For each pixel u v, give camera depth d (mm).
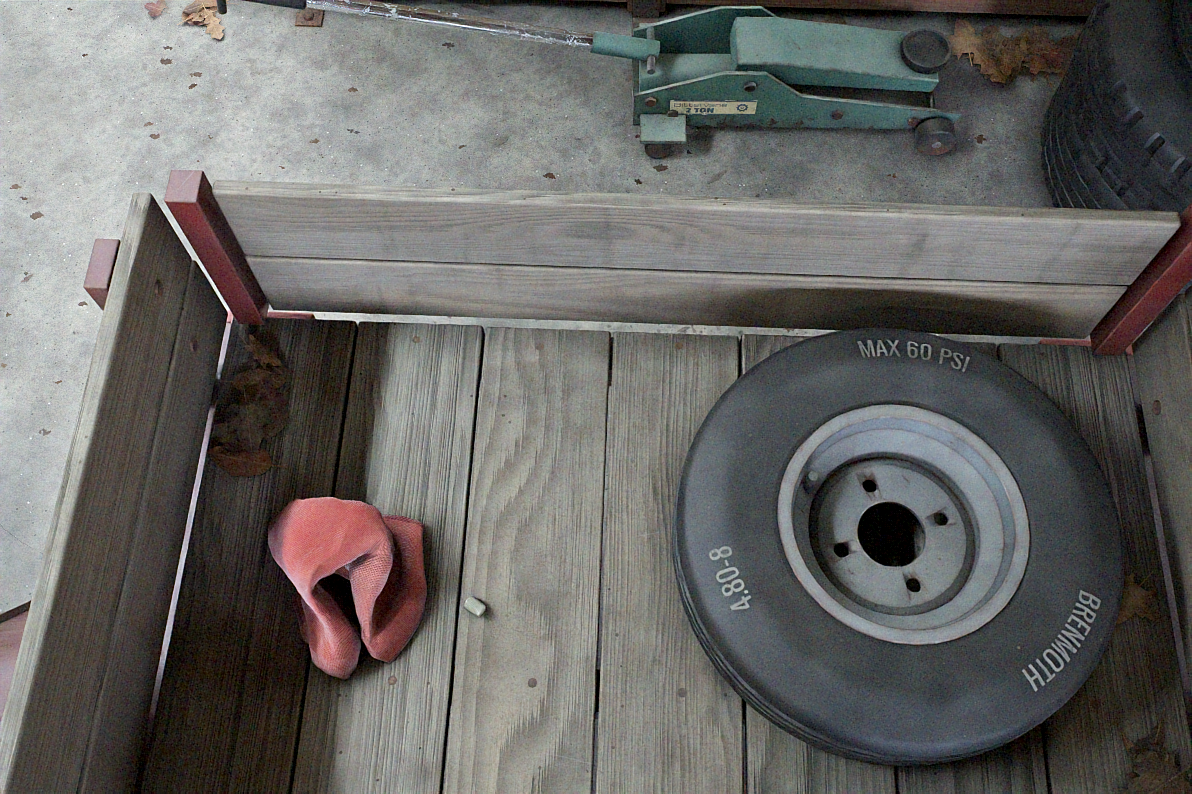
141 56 1873
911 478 1099
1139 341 1201
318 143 1801
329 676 1084
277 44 1883
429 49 1879
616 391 1207
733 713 1070
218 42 1885
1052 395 1205
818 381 1086
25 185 1769
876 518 1149
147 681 1056
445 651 1094
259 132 1810
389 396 1205
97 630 949
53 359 1645
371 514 1064
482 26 1662
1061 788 1042
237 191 1037
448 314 1230
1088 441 1183
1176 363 1120
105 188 1766
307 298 1210
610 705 1073
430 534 1142
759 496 1042
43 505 1554
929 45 1720
